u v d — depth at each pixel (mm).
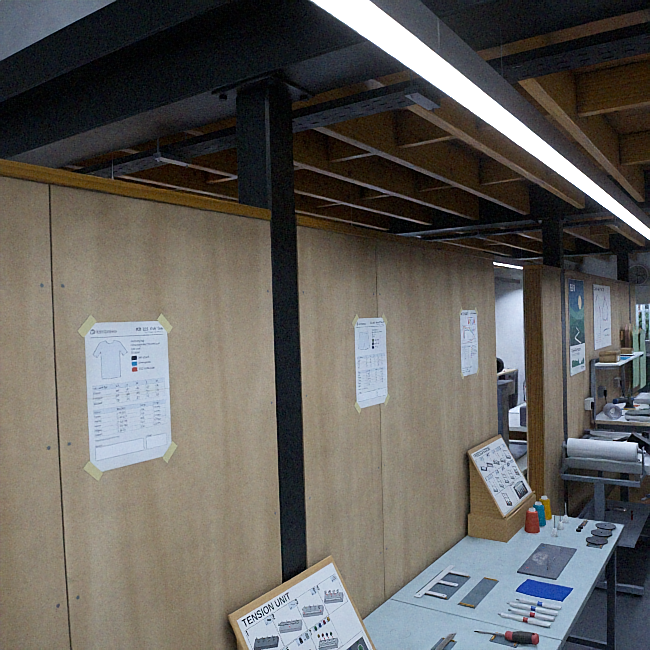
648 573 4125
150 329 1338
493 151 2639
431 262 2533
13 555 1074
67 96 2280
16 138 2485
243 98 1722
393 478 2239
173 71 1956
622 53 1438
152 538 1332
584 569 2366
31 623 1097
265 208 1690
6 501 1066
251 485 1602
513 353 9906
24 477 1095
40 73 2187
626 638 3307
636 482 3774
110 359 1252
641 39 1361
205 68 1877
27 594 1093
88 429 1207
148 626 1317
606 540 2627
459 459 2750
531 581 2281
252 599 1597
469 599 2155
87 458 1204
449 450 2659
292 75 1639
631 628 3411
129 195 1292
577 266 9310
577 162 1872
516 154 2900
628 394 6230
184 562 1407
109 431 1247
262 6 1711
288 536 1727
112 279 1259
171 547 1376
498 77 1270
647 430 4869
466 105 1280
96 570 1214
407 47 991
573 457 4210
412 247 2392
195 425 1444
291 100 1767
